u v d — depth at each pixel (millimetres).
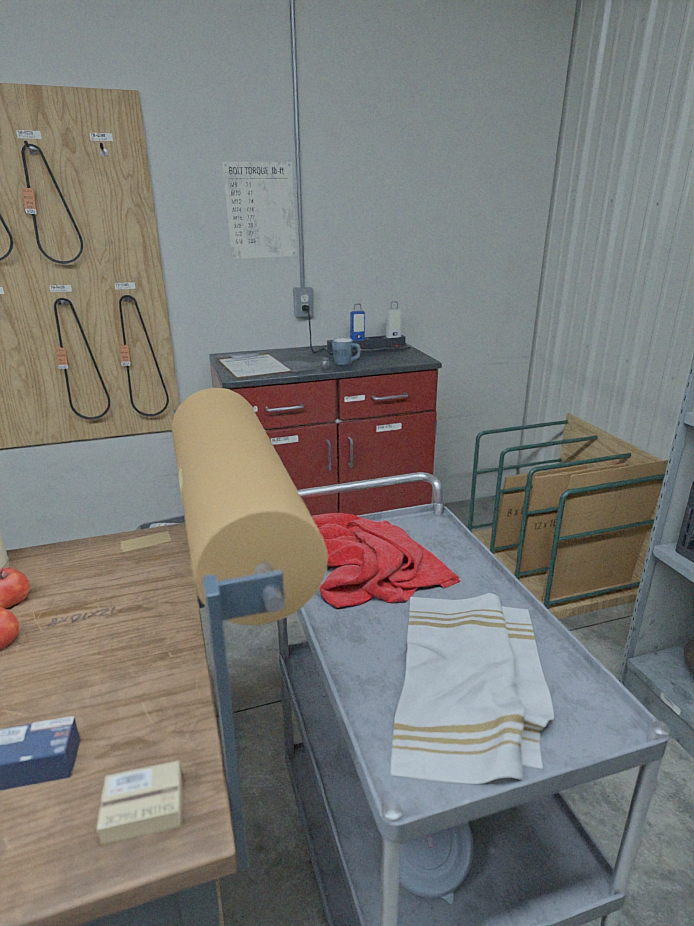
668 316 2324
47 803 759
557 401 3035
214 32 2214
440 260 2813
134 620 1076
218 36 2222
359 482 1493
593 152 2592
